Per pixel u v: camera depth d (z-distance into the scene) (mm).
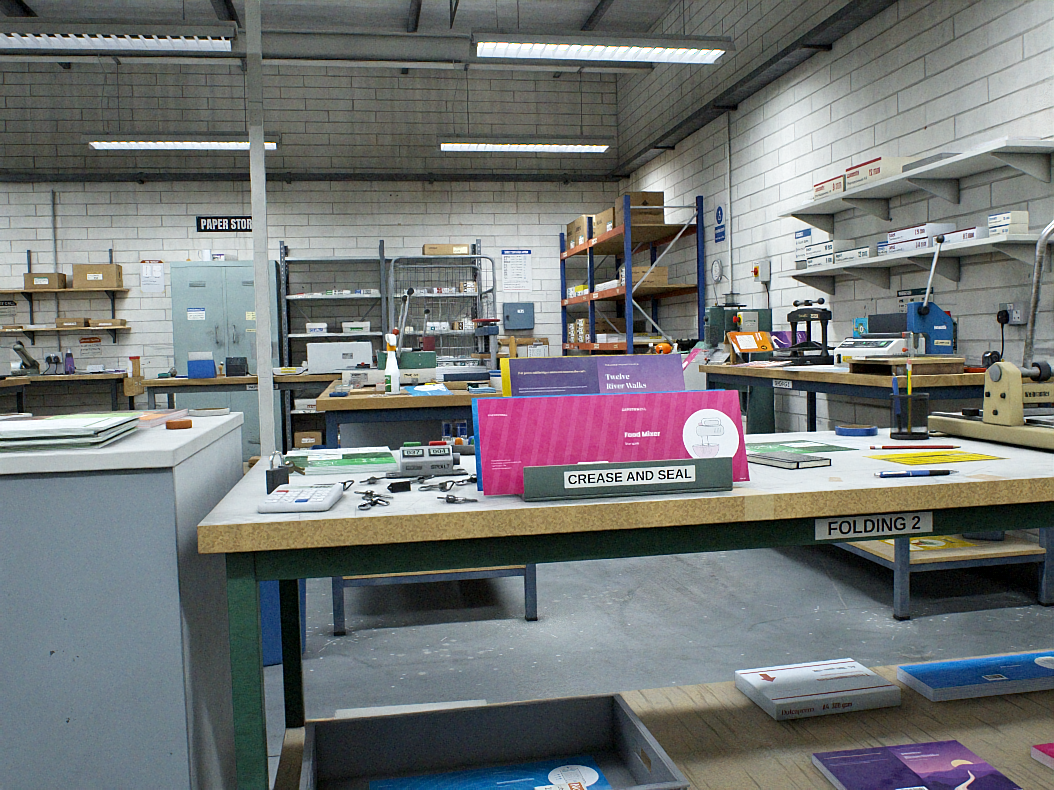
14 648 1250
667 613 3525
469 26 8234
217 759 1529
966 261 4040
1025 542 3554
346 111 9005
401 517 1293
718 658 3012
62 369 8524
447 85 9161
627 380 1569
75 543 1258
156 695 1285
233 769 1690
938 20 4163
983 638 3122
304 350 9042
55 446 1289
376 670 2981
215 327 8419
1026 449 1809
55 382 7990
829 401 5307
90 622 1266
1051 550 3445
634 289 7042
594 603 3686
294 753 1871
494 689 2794
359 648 3203
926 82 4274
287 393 8575
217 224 8843
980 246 3589
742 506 1379
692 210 7411
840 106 5060
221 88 8794
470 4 7630
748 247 6357
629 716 1721
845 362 4066
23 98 8493
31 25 4845
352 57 7840
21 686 1253
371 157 9067
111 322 8496
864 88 4810
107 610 1269
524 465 1419
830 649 3065
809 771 1736
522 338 9388
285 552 1300
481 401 1435
